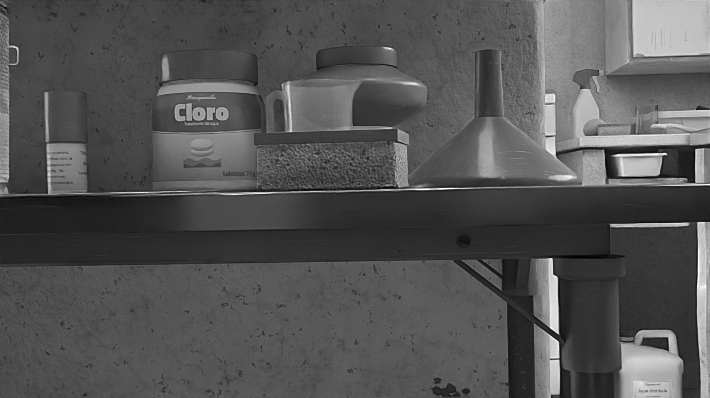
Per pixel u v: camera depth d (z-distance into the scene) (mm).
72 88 941
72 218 480
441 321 919
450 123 917
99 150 941
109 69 939
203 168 785
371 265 922
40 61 944
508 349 851
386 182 573
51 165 803
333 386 927
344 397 926
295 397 929
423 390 920
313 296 927
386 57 799
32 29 945
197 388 936
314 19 924
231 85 800
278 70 927
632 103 3143
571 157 2738
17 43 946
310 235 505
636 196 461
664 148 2675
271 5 927
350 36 922
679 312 3139
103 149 941
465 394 918
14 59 946
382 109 775
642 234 3143
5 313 949
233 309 933
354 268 923
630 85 3143
